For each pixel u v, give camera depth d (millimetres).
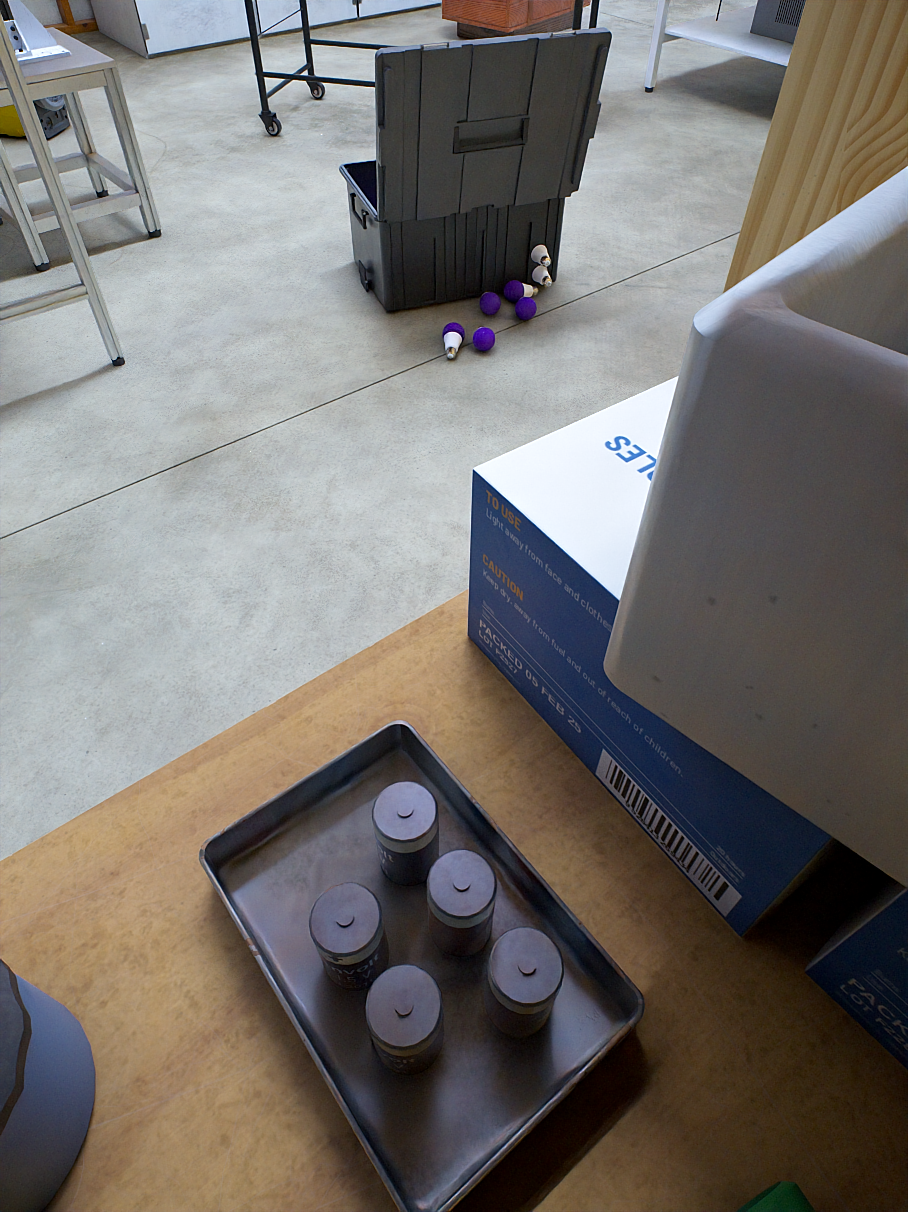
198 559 1498
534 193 1974
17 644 1357
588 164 2864
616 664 310
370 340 2035
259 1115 349
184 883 419
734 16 3424
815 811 276
